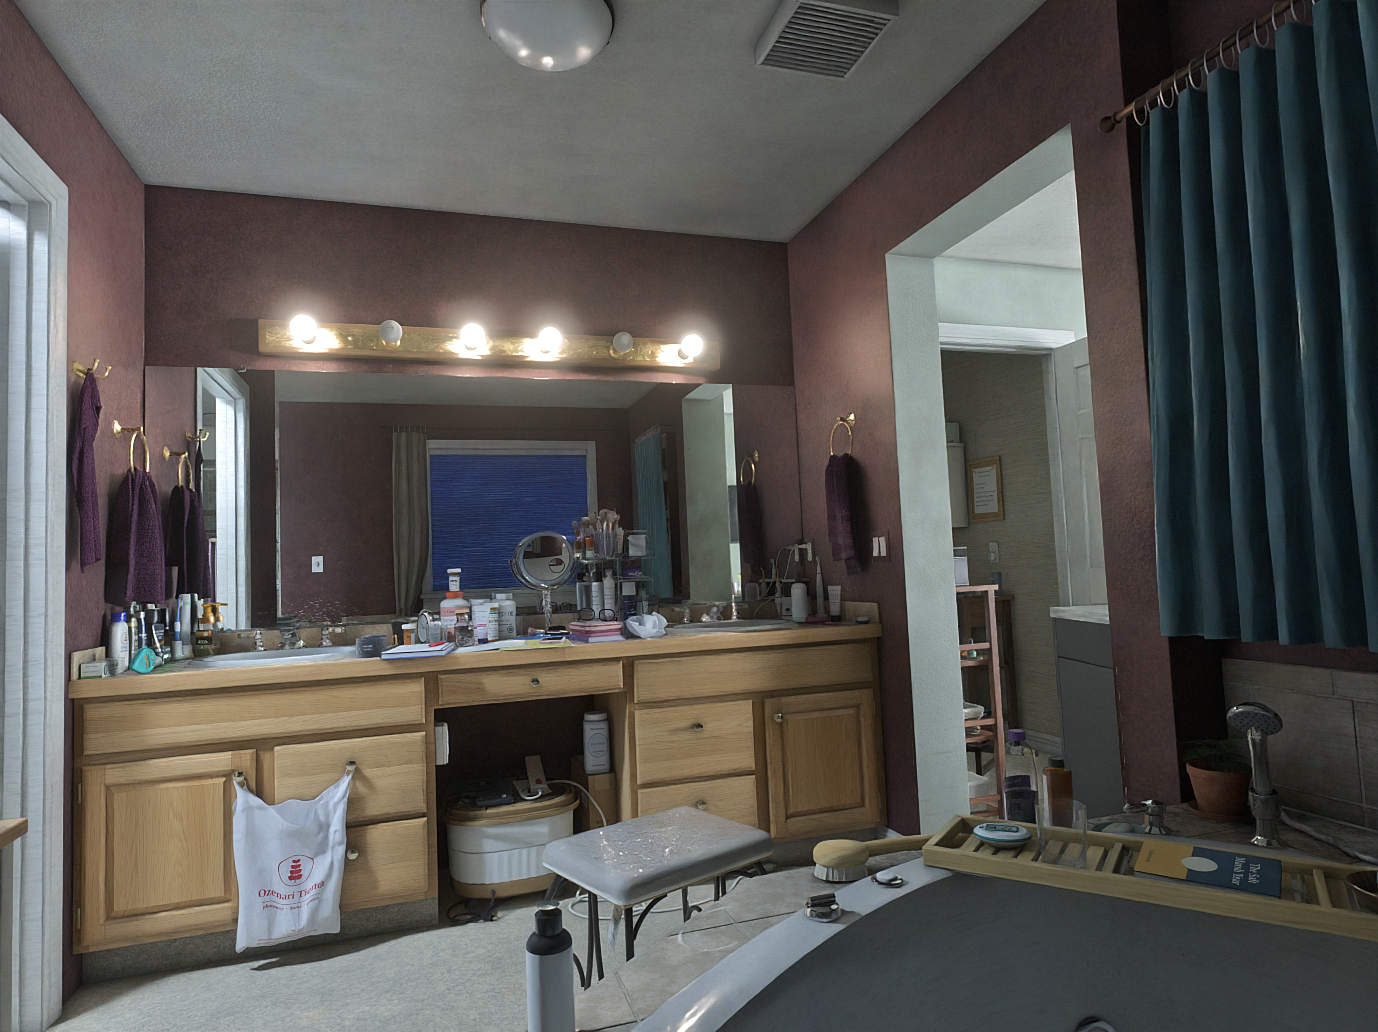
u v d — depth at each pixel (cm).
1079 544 382.0
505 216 317.3
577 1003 103.7
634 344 324.3
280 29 205.2
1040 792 353.4
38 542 200.7
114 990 212.5
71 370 218.8
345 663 233.2
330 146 261.1
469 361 307.2
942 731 273.4
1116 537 189.3
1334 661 159.3
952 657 276.8
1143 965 133.3
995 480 456.9
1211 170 152.8
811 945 107.9
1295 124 138.2
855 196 299.1
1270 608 148.1
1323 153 138.1
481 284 312.8
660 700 263.2
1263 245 143.9
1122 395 186.9
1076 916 135.7
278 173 276.7
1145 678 182.5
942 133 248.8
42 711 198.3
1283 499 141.7
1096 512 372.5
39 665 198.9
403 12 201.1
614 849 159.6
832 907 114.7
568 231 325.2
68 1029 194.4
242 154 263.6
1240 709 142.5
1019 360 438.0
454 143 262.5
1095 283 193.7
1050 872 122.3
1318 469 135.3
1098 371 193.4
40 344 204.1
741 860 161.3
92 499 219.4
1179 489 162.2
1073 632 247.4
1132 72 186.4
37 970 194.1
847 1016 109.7
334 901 225.0
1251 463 148.2
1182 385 163.2
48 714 199.4
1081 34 196.1
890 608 282.4
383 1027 189.3
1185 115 157.6
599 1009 102.1
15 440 200.0
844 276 308.1
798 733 276.7
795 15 200.6
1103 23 189.8
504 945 228.9
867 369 293.6
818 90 241.9
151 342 276.8
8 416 199.9
